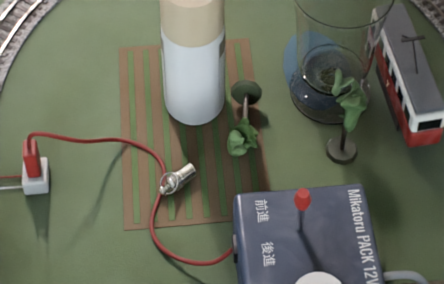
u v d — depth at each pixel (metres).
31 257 0.704
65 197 0.737
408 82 0.739
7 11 0.850
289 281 0.635
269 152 0.764
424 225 0.722
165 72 0.752
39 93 0.800
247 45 0.834
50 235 0.716
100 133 0.775
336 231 0.659
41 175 0.732
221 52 0.734
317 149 0.766
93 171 0.752
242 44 0.834
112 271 0.698
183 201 0.734
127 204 0.732
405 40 0.742
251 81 0.772
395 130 0.778
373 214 0.728
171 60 0.730
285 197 0.676
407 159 0.760
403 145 0.768
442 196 0.738
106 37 0.840
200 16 0.690
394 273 0.647
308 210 0.669
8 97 0.798
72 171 0.752
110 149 0.765
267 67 0.819
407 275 0.648
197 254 0.706
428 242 0.713
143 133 0.774
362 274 0.638
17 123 0.781
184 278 0.694
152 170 0.751
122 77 0.811
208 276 0.695
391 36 0.769
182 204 0.733
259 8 0.862
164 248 0.704
